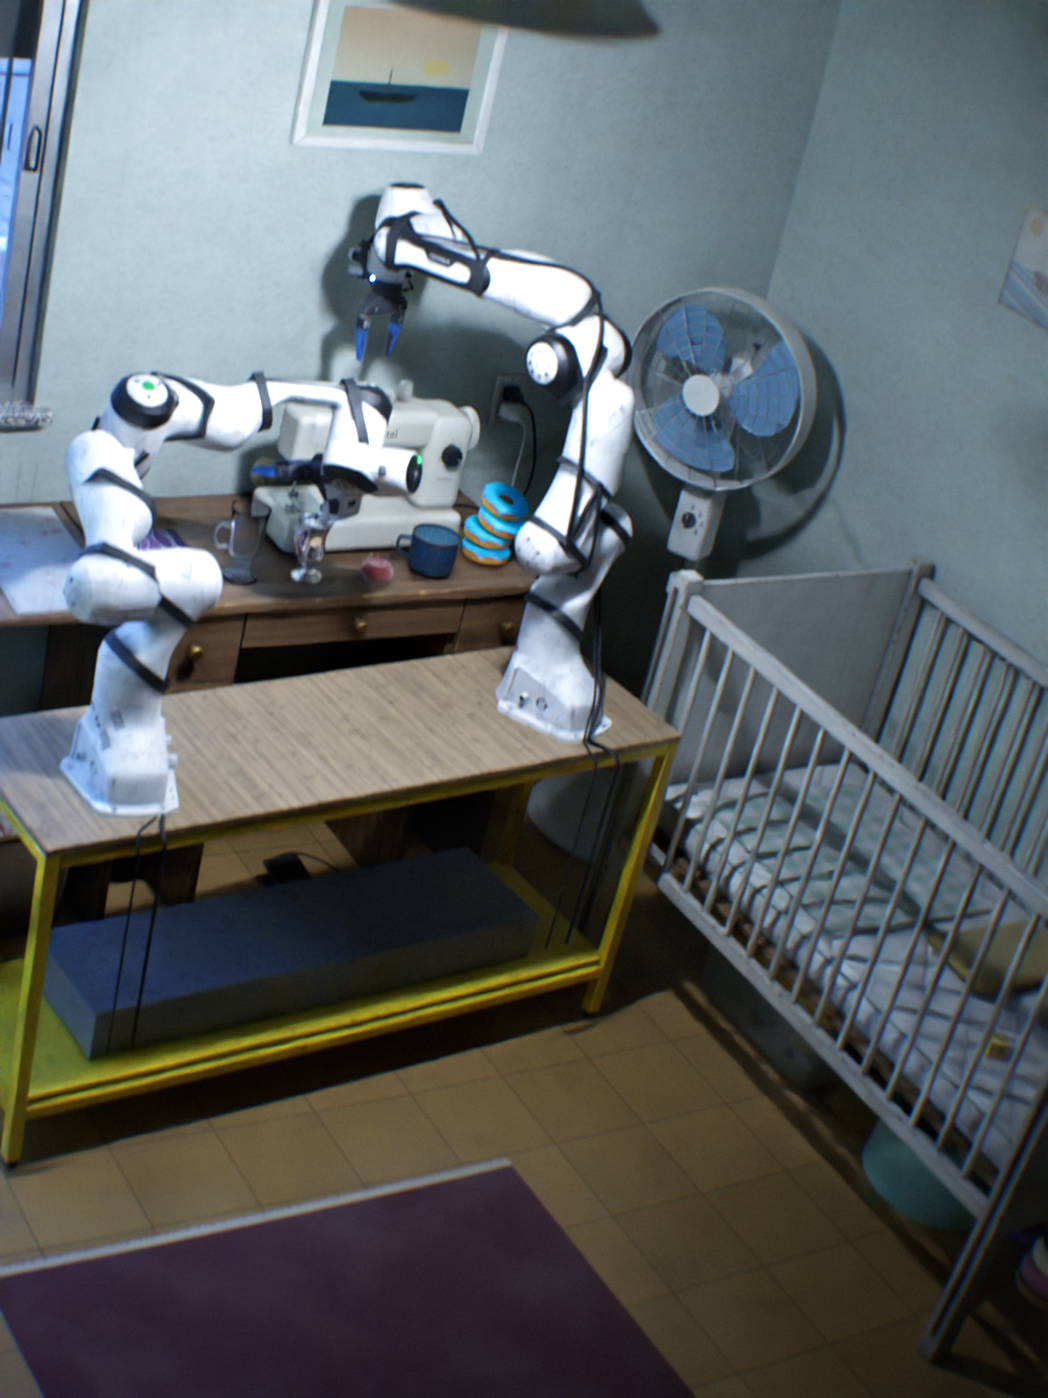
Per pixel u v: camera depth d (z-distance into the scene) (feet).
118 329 13.068
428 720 12.280
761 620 13.344
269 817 11.131
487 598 13.424
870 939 12.315
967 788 13.657
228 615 12.593
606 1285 11.301
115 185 12.593
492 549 13.592
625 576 15.945
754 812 13.385
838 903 12.560
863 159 14.230
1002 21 12.951
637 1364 10.778
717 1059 13.379
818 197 14.677
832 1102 13.143
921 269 13.797
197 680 12.727
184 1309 10.640
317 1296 10.888
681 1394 10.620
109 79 12.248
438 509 13.667
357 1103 12.425
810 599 13.458
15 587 12.200
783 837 13.167
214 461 13.840
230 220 13.047
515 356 14.509
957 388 13.565
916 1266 11.818
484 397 14.559
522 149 13.732
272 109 12.806
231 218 13.044
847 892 12.694
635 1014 13.688
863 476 14.439
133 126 12.459
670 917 14.804
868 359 14.323
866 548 14.450
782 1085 13.230
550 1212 11.812
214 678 12.770
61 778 11.043
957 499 13.625
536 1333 10.887
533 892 13.916
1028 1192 10.665
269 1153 11.891
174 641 10.821
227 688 12.214
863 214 14.271
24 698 14.066
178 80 12.443
